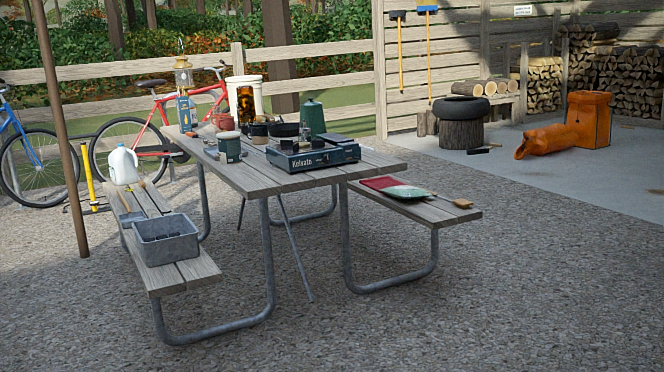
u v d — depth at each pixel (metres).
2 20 14.111
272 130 3.207
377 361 2.386
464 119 5.780
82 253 3.672
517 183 4.652
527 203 4.168
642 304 2.694
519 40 7.203
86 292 3.199
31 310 3.030
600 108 5.552
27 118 5.313
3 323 2.911
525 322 2.606
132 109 5.687
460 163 5.365
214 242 3.812
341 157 2.492
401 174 5.132
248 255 3.562
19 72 5.204
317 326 2.688
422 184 4.793
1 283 3.390
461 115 5.719
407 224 3.909
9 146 4.617
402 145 6.250
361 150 2.774
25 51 10.278
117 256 3.683
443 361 2.357
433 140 6.394
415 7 6.473
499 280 3.023
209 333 2.612
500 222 3.835
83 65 5.414
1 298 3.193
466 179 4.853
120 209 3.143
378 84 6.416
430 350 2.439
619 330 2.495
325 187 4.888
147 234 2.610
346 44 6.508
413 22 6.505
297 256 2.895
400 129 6.747
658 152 5.298
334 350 2.485
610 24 6.828
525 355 2.361
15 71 5.189
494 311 2.718
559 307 2.716
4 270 3.577
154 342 2.642
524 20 7.167
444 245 3.519
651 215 3.782
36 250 3.878
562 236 3.539
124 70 5.576
